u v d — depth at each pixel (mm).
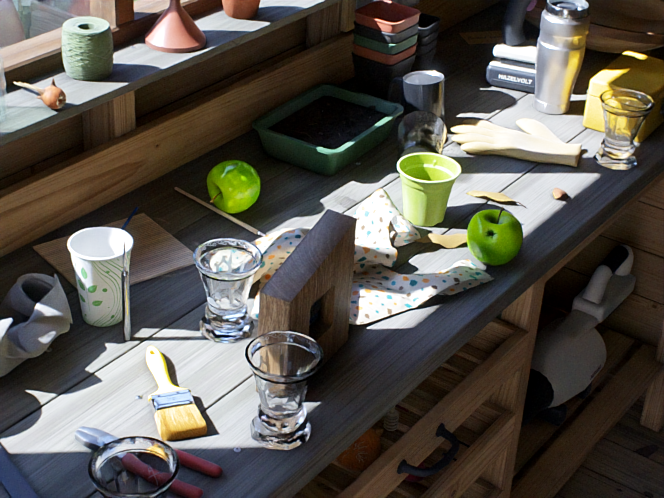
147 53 1844
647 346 2910
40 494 1343
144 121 2036
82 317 1629
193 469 1389
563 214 1942
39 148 1859
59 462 1388
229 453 1415
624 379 2794
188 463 1384
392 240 1811
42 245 1769
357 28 2191
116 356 1561
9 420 1445
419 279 1723
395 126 2183
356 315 1653
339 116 2115
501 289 1745
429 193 1844
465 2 2627
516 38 2317
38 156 1863
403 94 2172
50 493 1345
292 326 1450
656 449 2884
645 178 2092
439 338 1634
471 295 1727
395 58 2183
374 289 1706
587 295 2676
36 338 1508
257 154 2060
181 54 1849
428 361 1599
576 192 2007
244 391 1514
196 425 1431
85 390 1499
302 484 1418
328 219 1529
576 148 2124
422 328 1651
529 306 1933
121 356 1566
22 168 1845
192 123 1994
